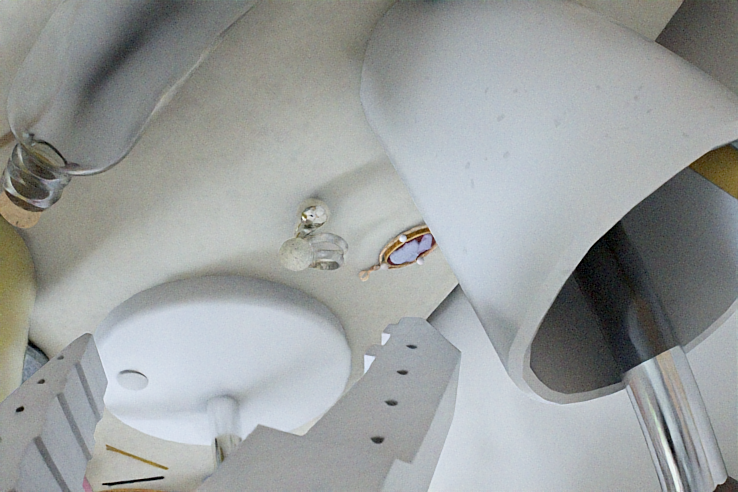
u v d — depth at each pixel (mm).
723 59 147
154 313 174
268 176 162
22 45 106
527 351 80
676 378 90
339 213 181
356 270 202
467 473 210
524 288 74
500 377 211
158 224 163
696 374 138
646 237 126
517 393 201
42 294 167
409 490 66
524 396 198
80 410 85
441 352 96
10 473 55
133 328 175
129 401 201
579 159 68
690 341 106
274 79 140
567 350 112
